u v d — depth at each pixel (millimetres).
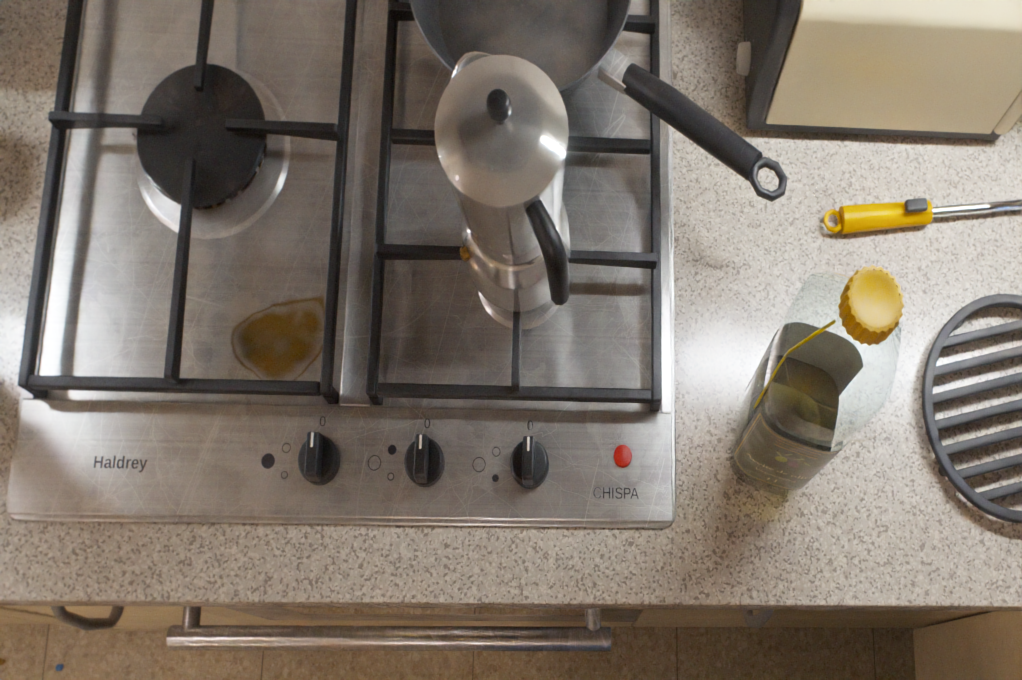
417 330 770
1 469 726
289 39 812
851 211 802
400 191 792
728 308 799
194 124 759
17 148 778
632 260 751
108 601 716
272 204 781
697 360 787
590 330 781
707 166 823
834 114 799
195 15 810
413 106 809
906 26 696
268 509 729
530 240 639
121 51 798
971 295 818
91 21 801
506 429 756
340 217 754
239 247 772
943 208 817
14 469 720
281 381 723
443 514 739
